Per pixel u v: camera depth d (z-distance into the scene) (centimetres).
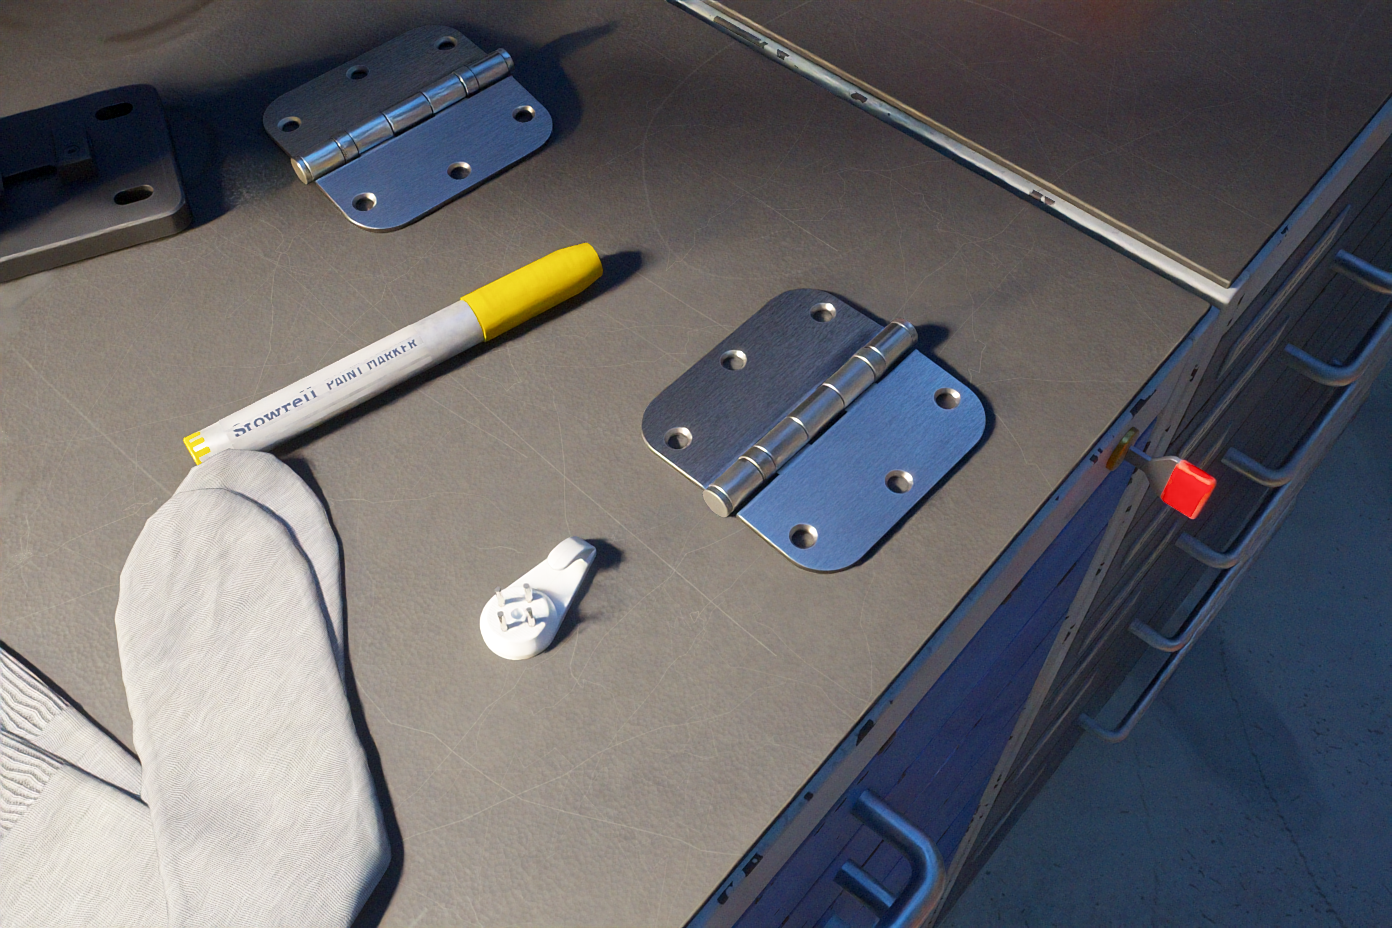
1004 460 44.2
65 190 49.8
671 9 56.7
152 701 39.5
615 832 37.7
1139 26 55.8
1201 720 145.6
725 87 54.1
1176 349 46.9
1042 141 52.2
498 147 51.9
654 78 54.4
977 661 49.3
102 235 48.8
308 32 56.2
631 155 52.0
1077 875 136.8
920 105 53.4
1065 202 51.0
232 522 42.5
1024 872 137.0
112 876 36.5
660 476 44.1
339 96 53.5
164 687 39.7
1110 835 139.0
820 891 50.8
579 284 47.4
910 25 56.0
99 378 46.5
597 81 54.3
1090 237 49.5
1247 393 72.3
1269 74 54.1
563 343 47.1
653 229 49.9
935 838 75.1
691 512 43.3
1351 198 59.7
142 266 49.3
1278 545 157.2
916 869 44.3
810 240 49.6
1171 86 53.8
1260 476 82.0
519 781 38.5
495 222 50.2
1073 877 136.7
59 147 49.7
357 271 49.0
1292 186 50.7
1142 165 51.4
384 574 42.2
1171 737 144.6
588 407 45.6
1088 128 52.5
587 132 52.8
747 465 42.9
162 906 36.0
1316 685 147.7
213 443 43.2
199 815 37.4
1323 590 154.0
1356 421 166.6
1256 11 56.2
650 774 38.6
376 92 53.6
